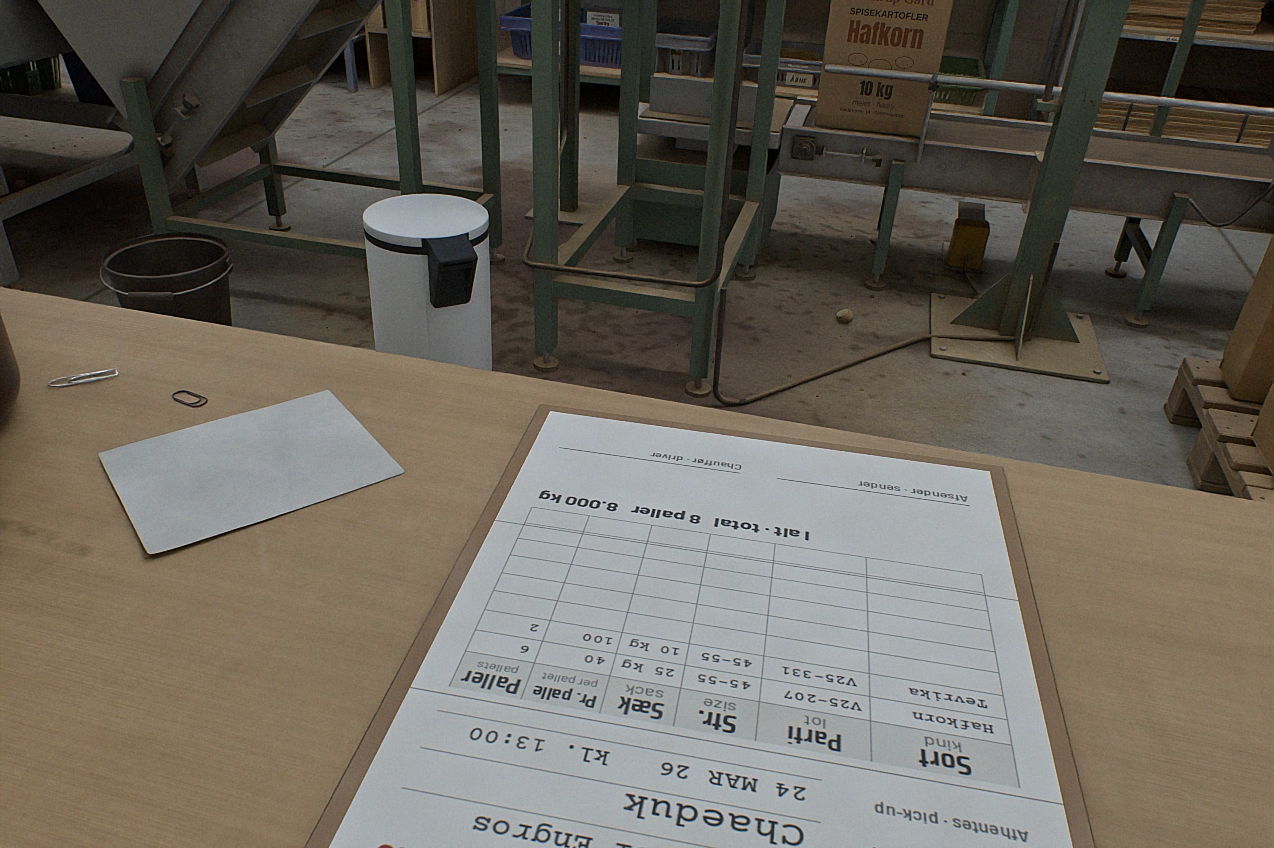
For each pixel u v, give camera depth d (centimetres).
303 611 35.9
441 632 34.6
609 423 47.0
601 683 32.9
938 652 34.9
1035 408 231.6
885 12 259.1
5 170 341.0
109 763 29.9
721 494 42.5
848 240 320.1
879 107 271.8
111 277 218.7
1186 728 33.0
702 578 37.7
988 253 315.8
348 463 43.9
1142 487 45.3
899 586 37.9
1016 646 35.3
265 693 32.5
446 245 192.5
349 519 40.6
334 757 30.5
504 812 28.5
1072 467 210.6
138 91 235.0
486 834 27.9
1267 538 42.3
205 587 36.7
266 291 267.3
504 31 481.7
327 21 238.9
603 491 42.3
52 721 31.2
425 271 196.7
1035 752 31.3
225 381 49.7
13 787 29.1
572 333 254.1
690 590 37.1
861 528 40.9
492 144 271.2
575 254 239.3
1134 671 35.2
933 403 231.5
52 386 48.3
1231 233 342.6
